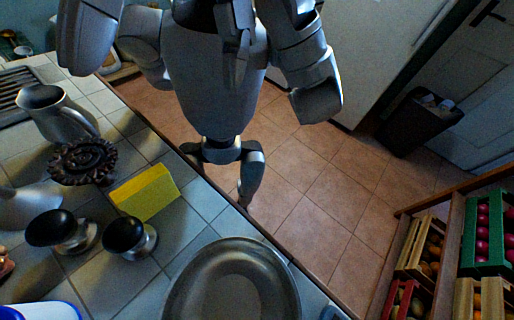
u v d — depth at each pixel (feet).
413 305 3.146
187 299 0.974
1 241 1.041
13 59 3.922
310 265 3.781
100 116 1.610
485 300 2.076
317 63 0.744
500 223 2.519
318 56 0.745
